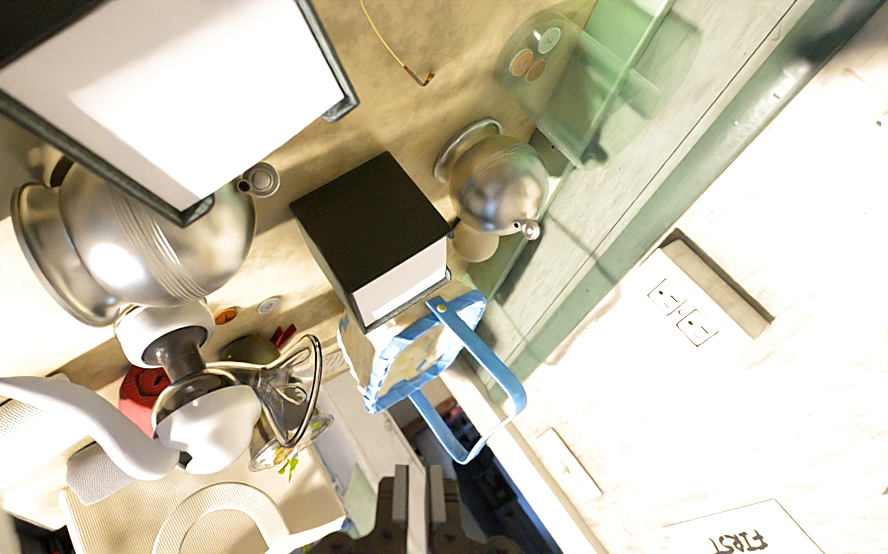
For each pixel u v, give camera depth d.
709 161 0.446
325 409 2.186
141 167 0.200
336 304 0.634
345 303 0.465
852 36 0.344
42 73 0.154
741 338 0.451
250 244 0.297
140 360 0.338
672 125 0.469
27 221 0.247
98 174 0.185
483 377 0.941
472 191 0.475
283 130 0.227
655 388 0.607
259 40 0.188
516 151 0.473
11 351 0.372
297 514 0.617
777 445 0.504
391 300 0.461
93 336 0.412
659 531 0.699
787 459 0.501
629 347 0.616
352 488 1.922
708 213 0.472
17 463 0.392
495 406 0.928
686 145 0.465
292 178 0.407
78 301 0.258
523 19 0.424
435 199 0.575
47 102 0.161
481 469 4.572
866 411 0.425
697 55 0.428
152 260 0.250
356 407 1.991
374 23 0.337
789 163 0.403
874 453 0.433
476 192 0.473
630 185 0.529
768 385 0.488
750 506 0.556
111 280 0.254
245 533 0.600
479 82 0.455
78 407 0.285
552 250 0.662
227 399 0.306
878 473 0.436
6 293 0.330
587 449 0.763
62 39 0.150
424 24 0.364
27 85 0.154
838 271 0.403
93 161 0.185
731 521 0.586
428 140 0.478
